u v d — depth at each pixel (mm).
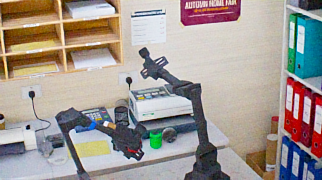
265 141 3348
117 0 2451
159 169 2241
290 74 2607
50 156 2361
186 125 2540
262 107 3261
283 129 2754
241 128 3252
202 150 2059
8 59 2632
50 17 2441
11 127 2669
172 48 2935
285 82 2700
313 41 2466
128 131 1954
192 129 2557
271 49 3160
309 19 2474
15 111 2730
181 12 2890
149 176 2186
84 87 2824
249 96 3203
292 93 2631
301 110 2545
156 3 2828
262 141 3340
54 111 2804
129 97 2712
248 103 3215
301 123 2570
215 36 3005
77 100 2831
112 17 2616
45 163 2297
